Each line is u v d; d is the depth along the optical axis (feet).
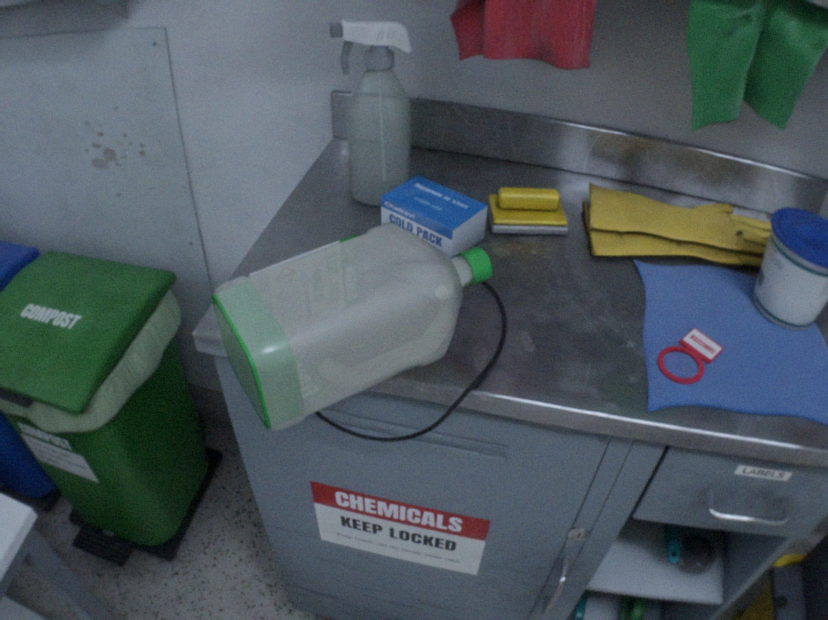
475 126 3.117
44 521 4.742
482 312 2.376
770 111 2.033
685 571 3.031
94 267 3.987
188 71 3.335
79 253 4.560
